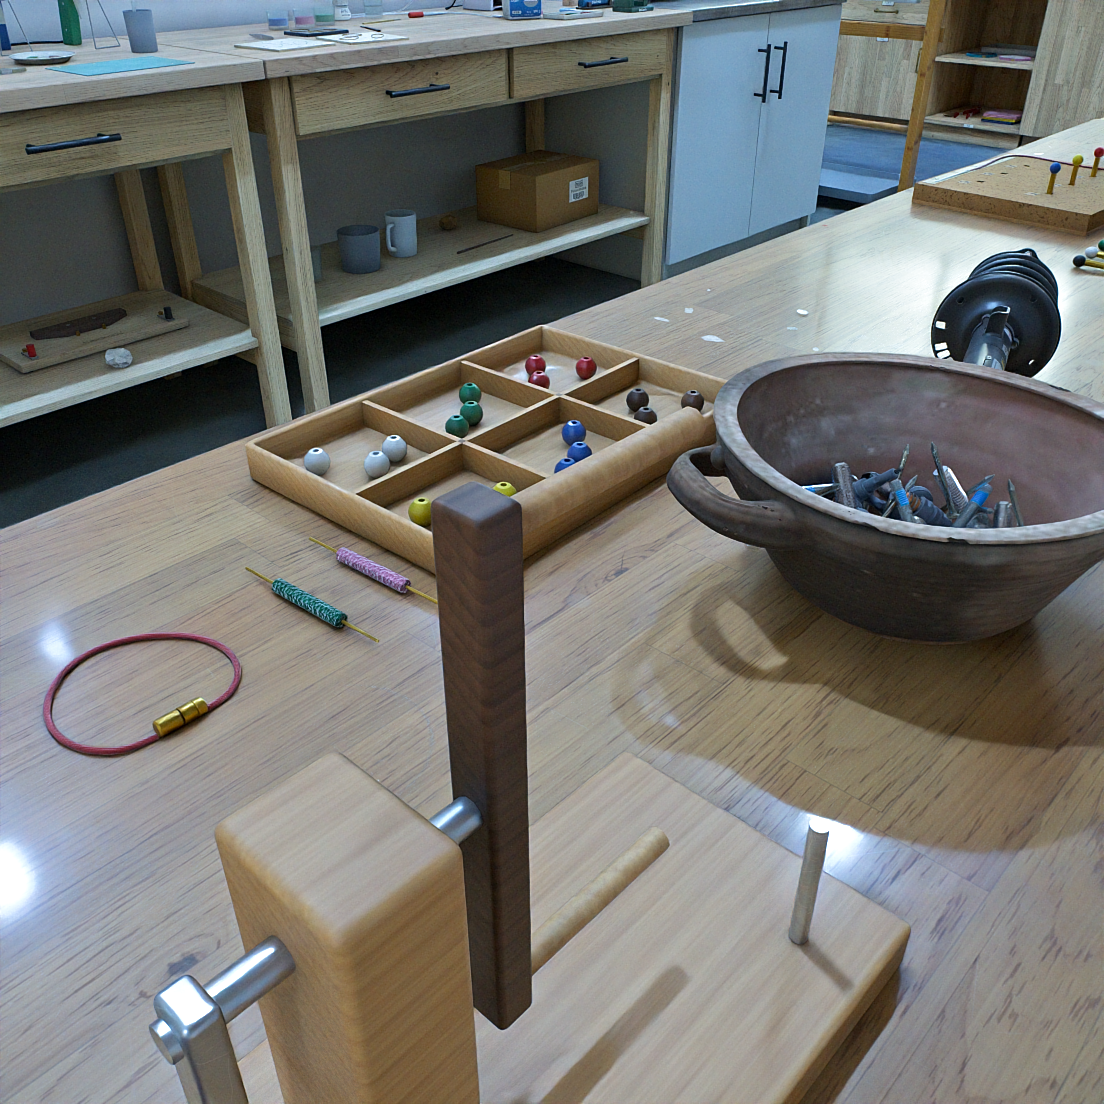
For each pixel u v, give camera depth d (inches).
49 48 84.64
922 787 15.89
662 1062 11.31
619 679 18.12
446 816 8.44
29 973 13.16
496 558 7.22
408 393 27.28
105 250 98.86
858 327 33.06
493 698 7.83
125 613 19.84
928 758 16.43
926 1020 12.58
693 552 21.65
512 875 9.06
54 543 22.02
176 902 14.09
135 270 100.41
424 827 7.50
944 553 16.02
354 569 21.13
